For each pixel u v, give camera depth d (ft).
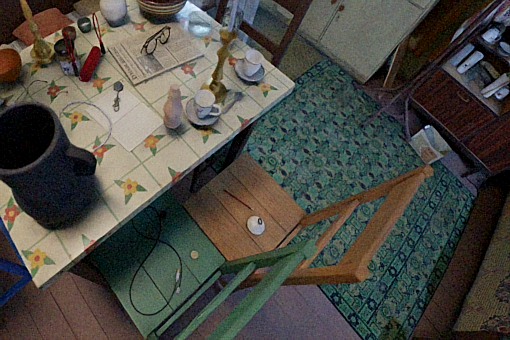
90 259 4.118
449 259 4.189
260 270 2.663
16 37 3.950
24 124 1.373
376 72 5.958
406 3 4.114
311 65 5.866
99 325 3.769
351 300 3.924
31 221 1.695
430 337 3.727
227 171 3.014
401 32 4.451
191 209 2.832
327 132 5.135
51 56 2.238
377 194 1.863
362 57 5.345
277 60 2.789
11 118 1.294
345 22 5.212
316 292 3.982
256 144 4.966
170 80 2.179
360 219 4.436
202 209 2.834
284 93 2.181
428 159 4.844
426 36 4.835
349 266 1.323
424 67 4.173
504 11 3.072
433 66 4.046
